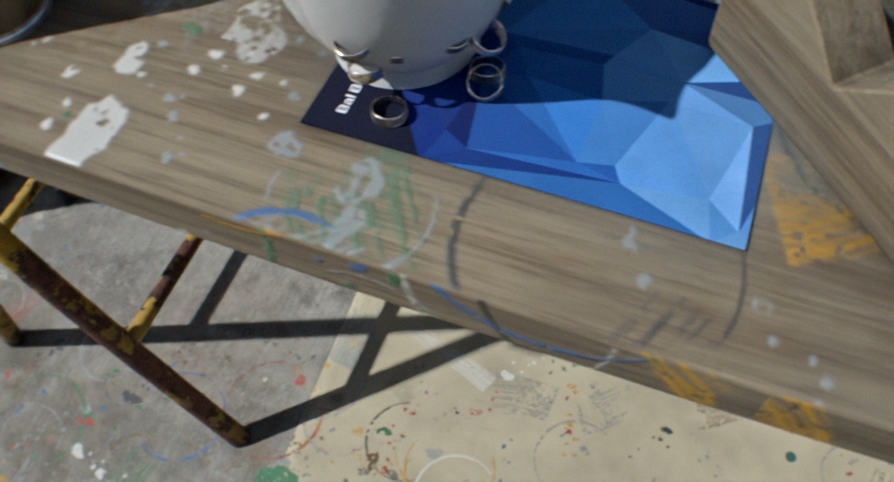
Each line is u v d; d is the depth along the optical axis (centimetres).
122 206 43.2
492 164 39.7
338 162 40.4
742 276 36.0
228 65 44.6
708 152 39.6
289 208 39.1
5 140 42.5
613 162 39.5
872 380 32.9
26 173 45.0
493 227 37.9
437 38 37.3
